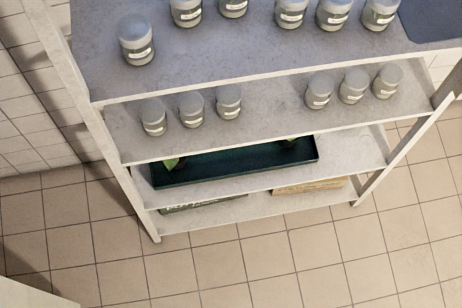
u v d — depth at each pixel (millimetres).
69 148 2251
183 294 2249
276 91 1430
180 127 1394
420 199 2391
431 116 1444
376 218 2361
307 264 2293
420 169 2439
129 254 2303
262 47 1062
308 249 2315
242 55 1056
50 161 2344
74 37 1069
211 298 2244
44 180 2409
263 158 1853
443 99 1348
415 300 2238
